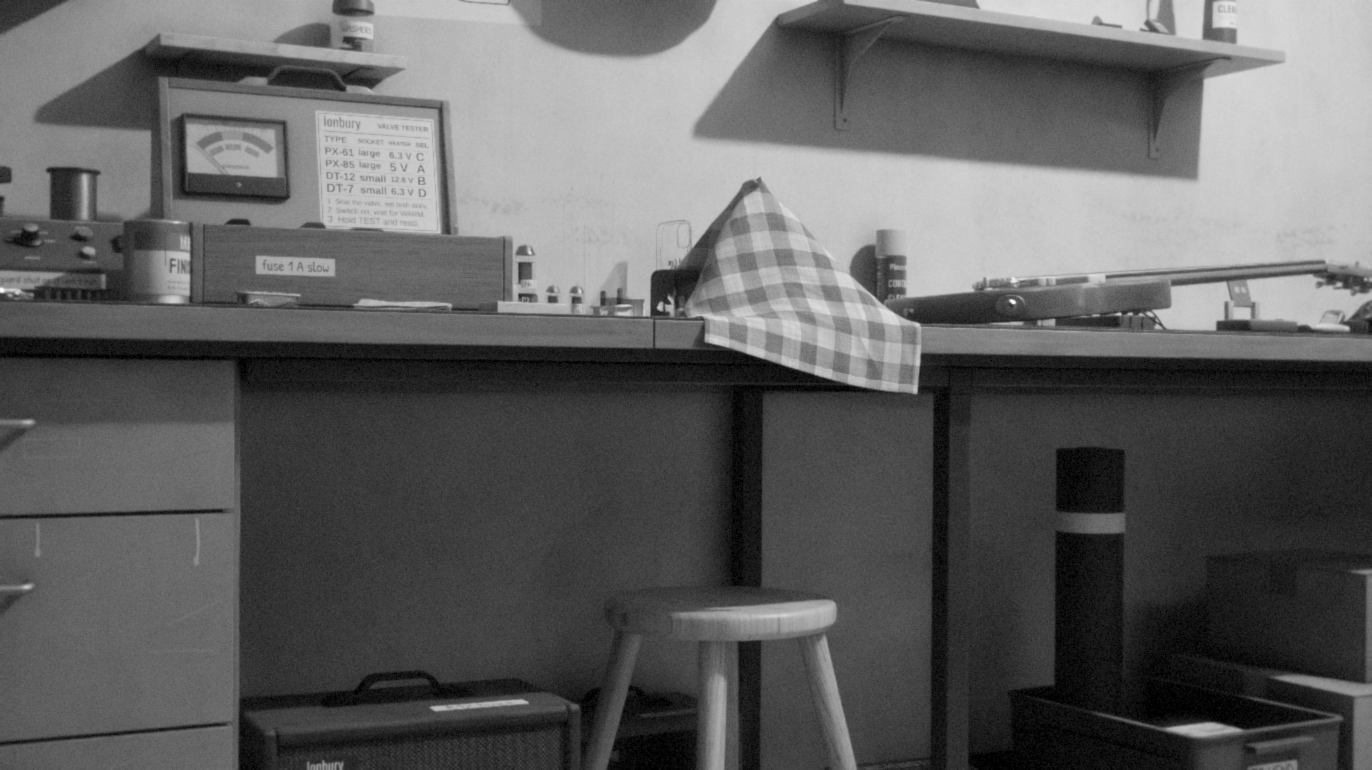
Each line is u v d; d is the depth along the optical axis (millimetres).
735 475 2582
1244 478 3132
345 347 1724
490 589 2433
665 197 2561
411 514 2376
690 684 2588
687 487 2582
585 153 2498
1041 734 2613
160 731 1667
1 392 1591
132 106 2194
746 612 2026
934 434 2139
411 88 2371
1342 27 3244
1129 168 2994
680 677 2580
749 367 1976
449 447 2402
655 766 2332
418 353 1761
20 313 1561
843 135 2710
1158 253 3028
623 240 2528
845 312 2001
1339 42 3240
